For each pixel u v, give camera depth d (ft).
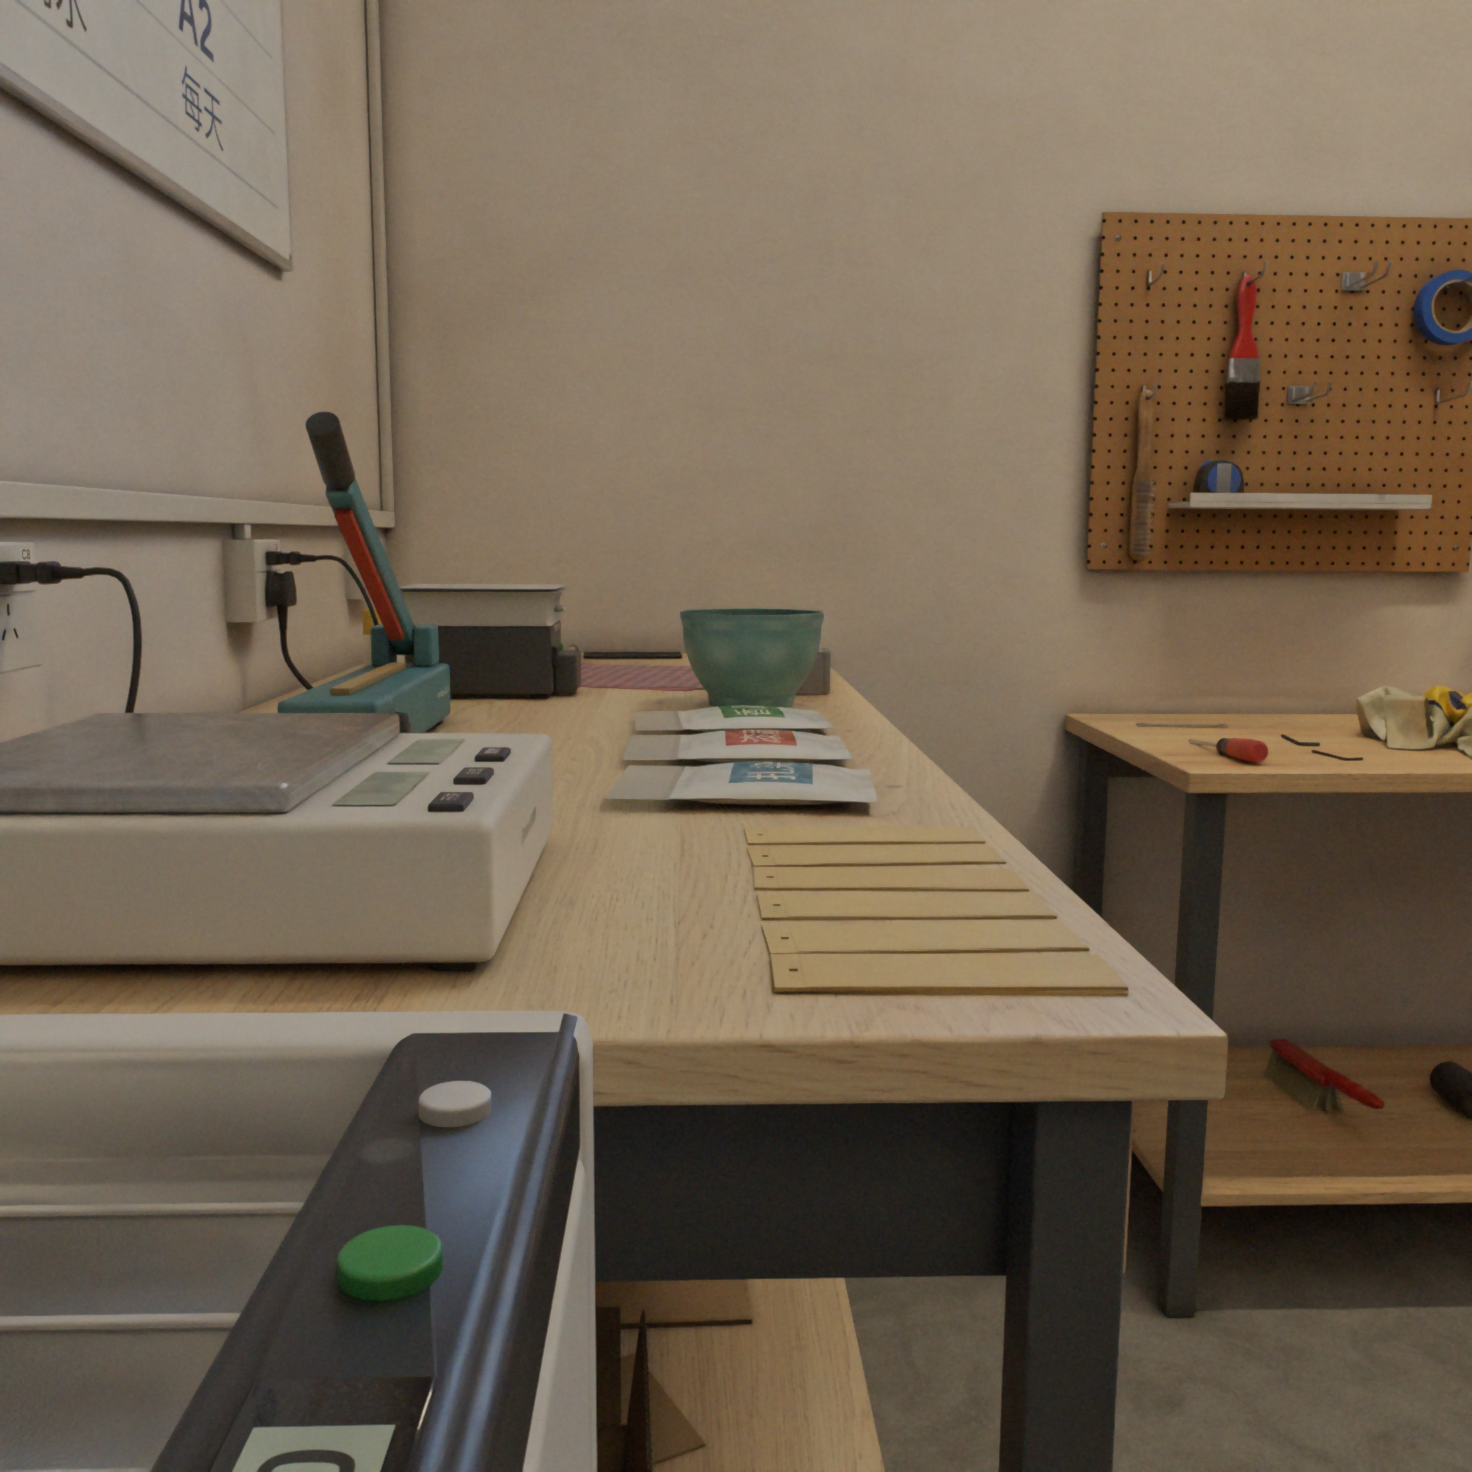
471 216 6.813
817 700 5.122
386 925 1.871
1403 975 7.622
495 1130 0.940
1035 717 7.315
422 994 1.826
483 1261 0.771
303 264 5.520
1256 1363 5.614
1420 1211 6.896
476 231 6.824
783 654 4.676
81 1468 0.739
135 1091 1.095
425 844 1.856
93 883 1.846
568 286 6.882
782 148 6.824
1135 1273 6.295
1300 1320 5.926
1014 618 7.229
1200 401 7.019
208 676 4.432
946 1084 1.696
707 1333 4.695
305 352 5.551
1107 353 6.964
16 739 2.260
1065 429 7.091
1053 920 2.179
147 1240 0.977
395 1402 0.641
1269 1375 5.534
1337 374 7.027
